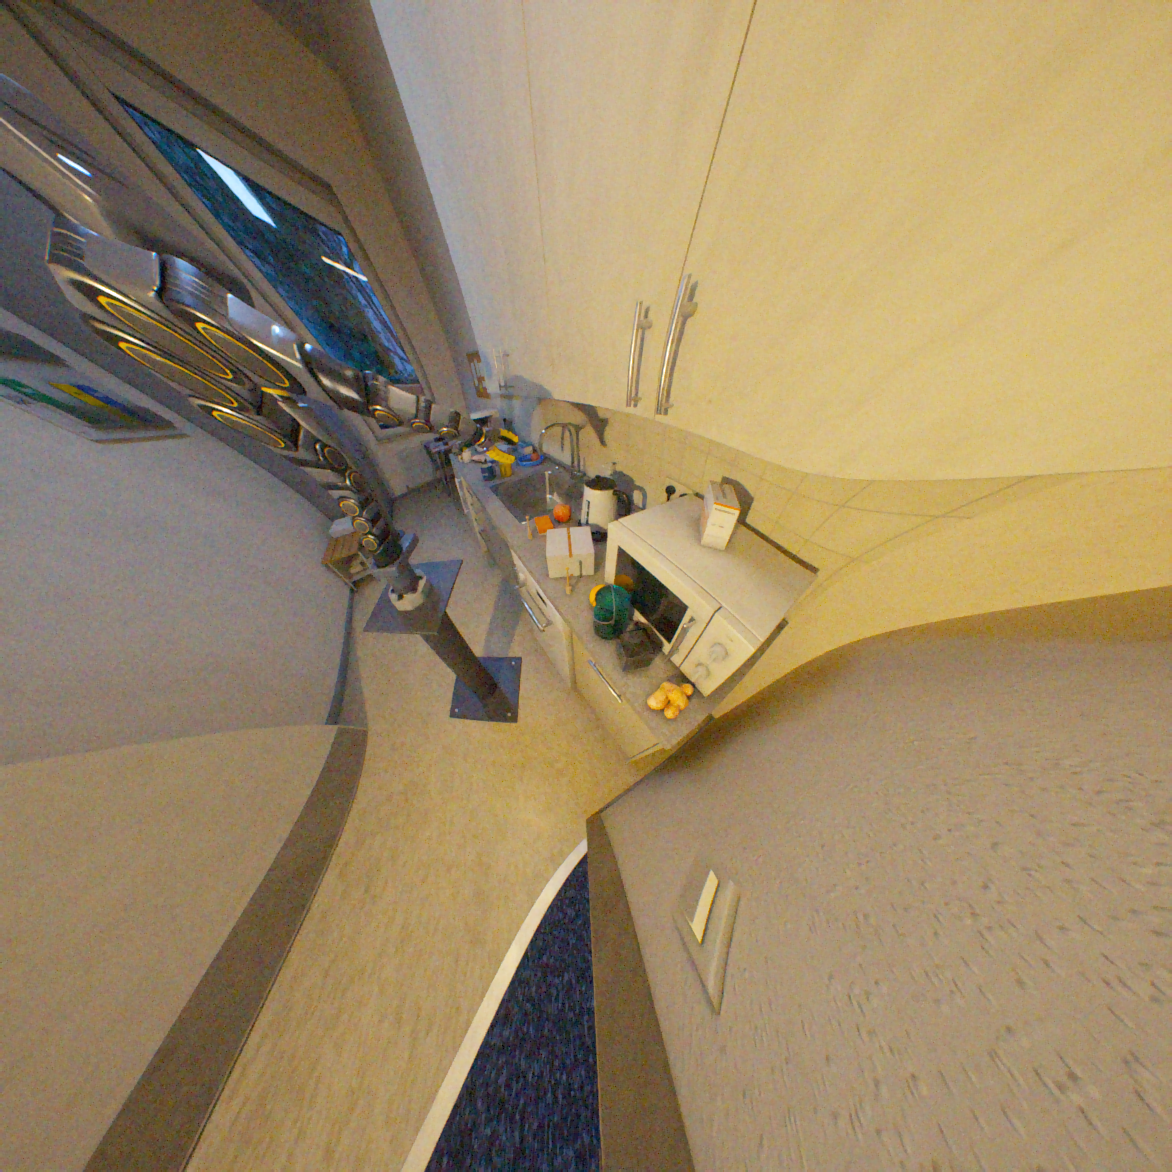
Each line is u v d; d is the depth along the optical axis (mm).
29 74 1975
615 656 699
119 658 985
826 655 613
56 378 1432
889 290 247
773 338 291
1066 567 417
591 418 1129
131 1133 774
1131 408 220
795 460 310
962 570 449
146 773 794
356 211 2260
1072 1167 164
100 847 749
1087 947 188
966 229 231
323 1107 812
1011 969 188
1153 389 217
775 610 450
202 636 1105
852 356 260
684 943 285
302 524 1848
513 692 1497
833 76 264
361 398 338
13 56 1962
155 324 311
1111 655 323
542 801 1070
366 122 2048
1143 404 218
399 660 1631
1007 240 225
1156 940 186
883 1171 182
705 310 333
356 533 2068
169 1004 791
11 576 990
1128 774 236
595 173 422
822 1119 196
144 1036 774
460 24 597
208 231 2204
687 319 351
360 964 881
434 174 871
